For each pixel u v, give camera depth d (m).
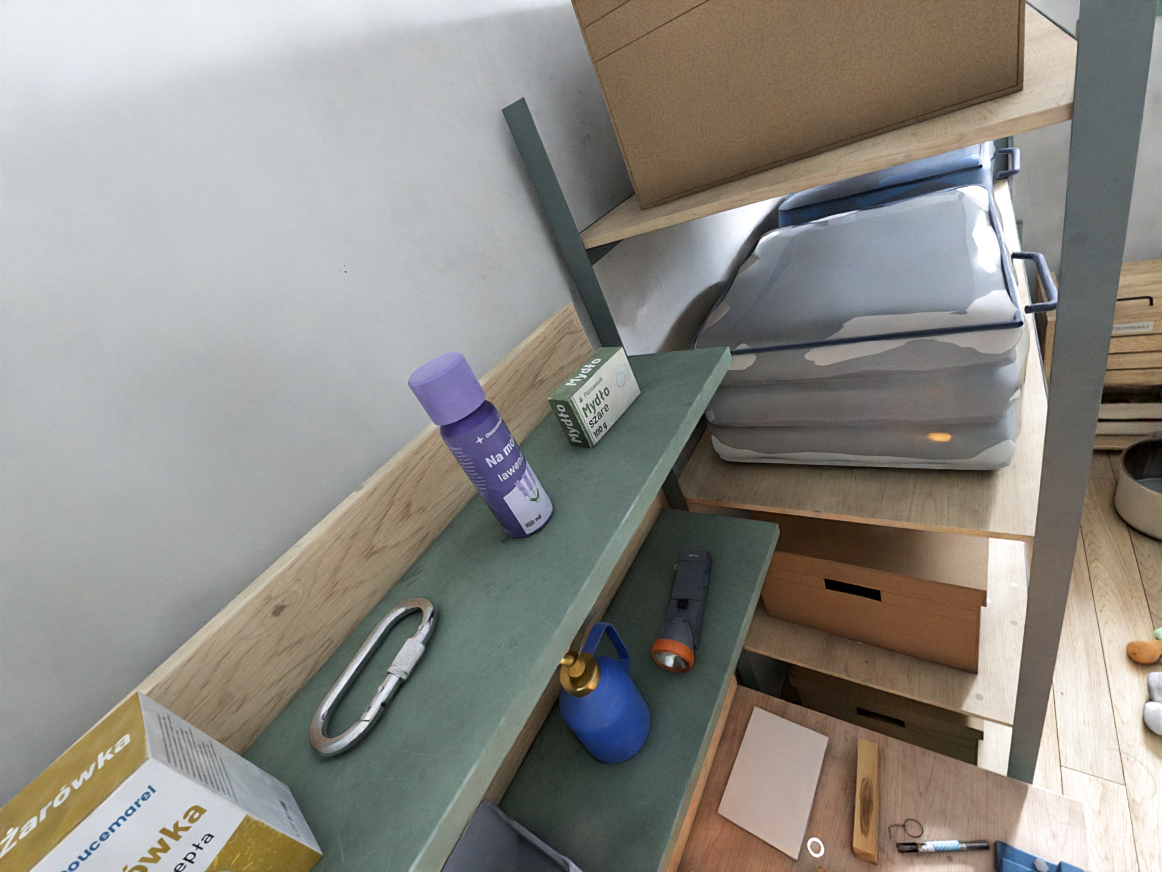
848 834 0.772
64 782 0.202
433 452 0.445
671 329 0.874
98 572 0.298
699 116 0.506
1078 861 0.654
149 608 0.317
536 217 0.604
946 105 0.416
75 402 0.290
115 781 0.191
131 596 0.310
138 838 0.193
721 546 0.664
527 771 0.519
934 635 0.808
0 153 0.265
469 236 0.523
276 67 0.375
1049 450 0.463
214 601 0.345
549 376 0.567
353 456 0.425
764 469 0.780
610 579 0.662
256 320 0.366
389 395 0.451
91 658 0.295
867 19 0.405
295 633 0.353
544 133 0.615
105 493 0.300
